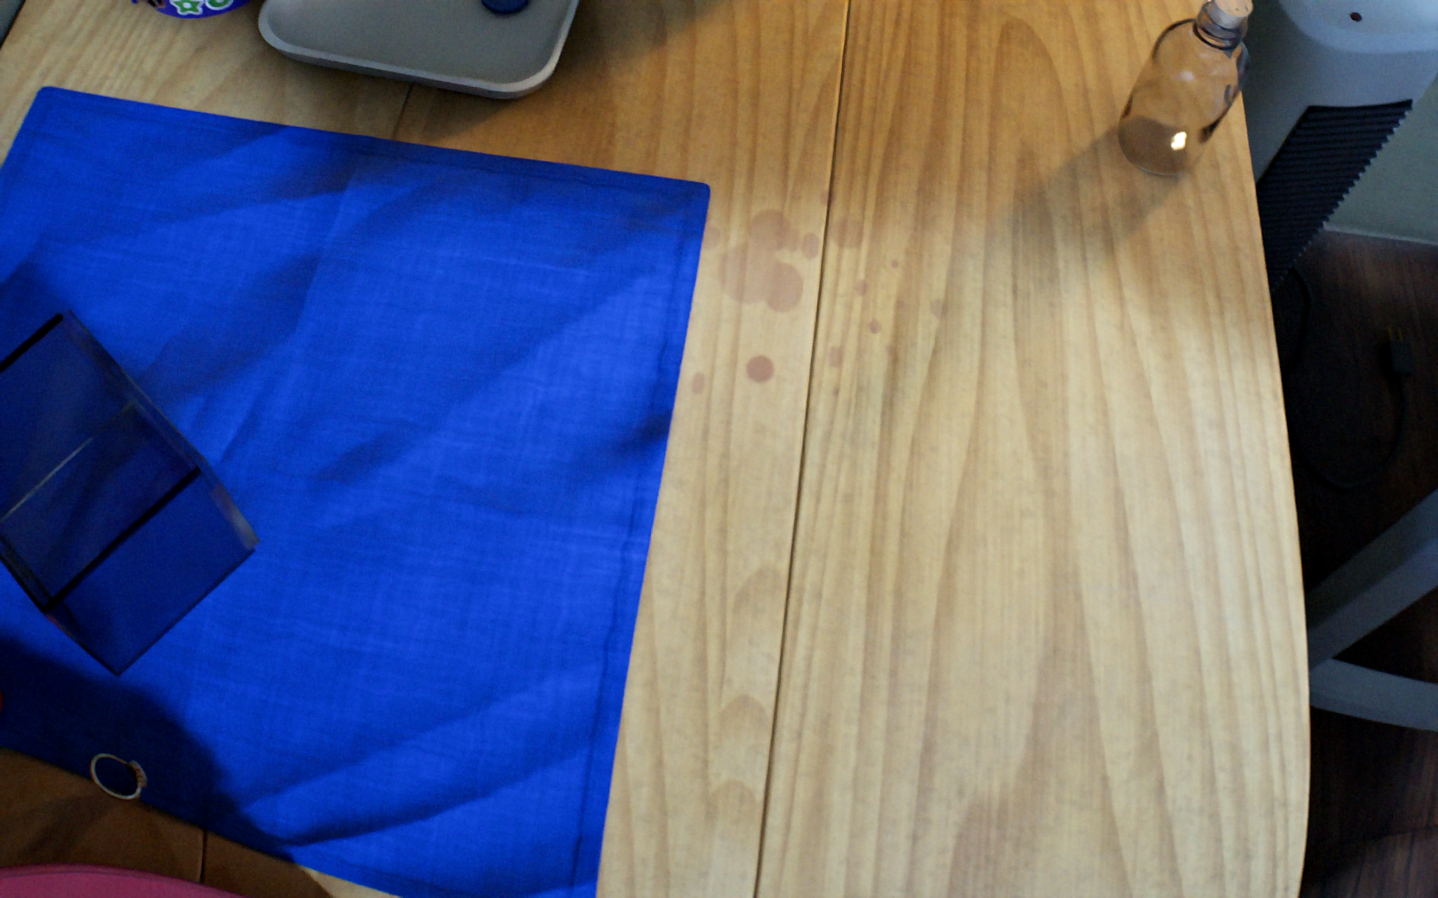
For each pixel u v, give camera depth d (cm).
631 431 49.3
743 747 42.9
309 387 48.9
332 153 55.4
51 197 52.3
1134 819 42.4
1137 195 59.1
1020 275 55.7
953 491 49.5
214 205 53.2
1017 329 54.1
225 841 37.1
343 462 47.3
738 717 43.5
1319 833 107.9
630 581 45.9
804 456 49.7
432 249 53.2
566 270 53.2
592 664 44.0
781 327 52.9
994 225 57.2
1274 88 98.3
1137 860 41.4
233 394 48.3
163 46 57.9
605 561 46.3
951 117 60.6
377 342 50.4
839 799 42.1
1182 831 42.2
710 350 51.9
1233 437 52.2
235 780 39.0
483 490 47.3
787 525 48.0
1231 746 44.4
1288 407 136.1
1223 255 57.6
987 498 49.5
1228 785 43.4
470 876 38.6
